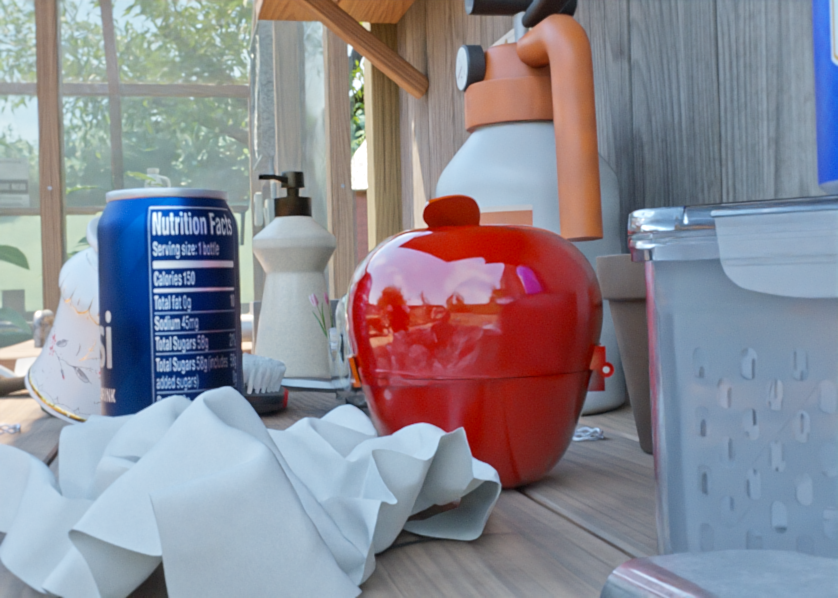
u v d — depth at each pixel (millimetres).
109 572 261
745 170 621
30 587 296
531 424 398
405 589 284
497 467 401
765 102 598
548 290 392
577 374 406
